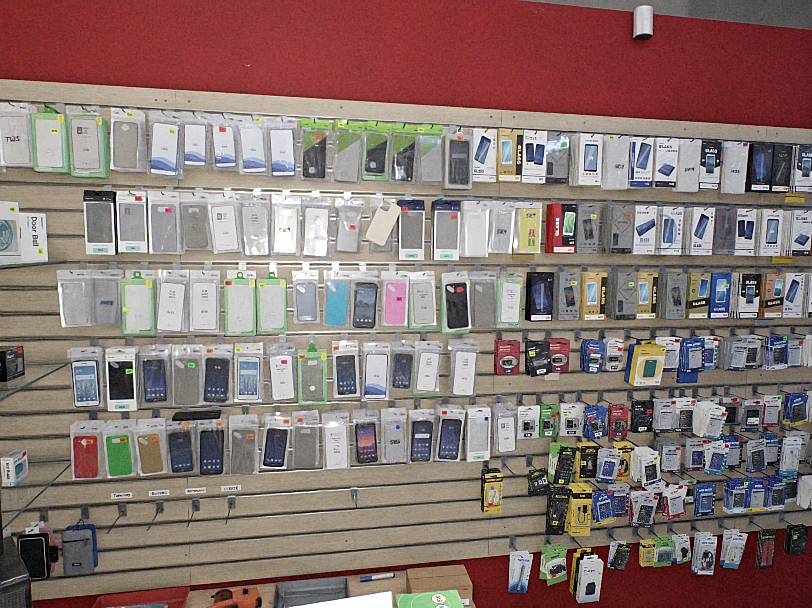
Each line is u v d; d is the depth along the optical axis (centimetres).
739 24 224.7
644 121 219.4
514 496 227.8
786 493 239.1
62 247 185.4
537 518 229.6
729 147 217.5
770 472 249.0
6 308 184.2
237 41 190.4
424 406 215.1
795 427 248.9
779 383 245.3
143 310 183.5
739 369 222.1
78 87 181.1
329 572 217.3
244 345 191.8
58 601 199.4
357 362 199.9
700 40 222.3
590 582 218.9
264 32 191.7
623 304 215.5
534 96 212.0
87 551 188.6
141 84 186.3
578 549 224.0
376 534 217.2
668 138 211.7
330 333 206.6
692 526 244.0
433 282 201.4
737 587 254.9
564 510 220.8
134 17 183.8
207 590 208.1
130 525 200.4
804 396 236.2
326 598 203.9
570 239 208.6
